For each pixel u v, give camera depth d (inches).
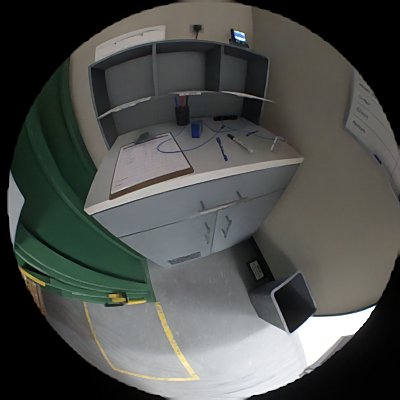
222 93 16.01
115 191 10.02
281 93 14.70
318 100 8.87
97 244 17.26
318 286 15.15
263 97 17.84
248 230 33.04
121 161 13.23
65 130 8.93
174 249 24.54
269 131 22.57
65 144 9.90
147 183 10.77
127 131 20.76
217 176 12.87
